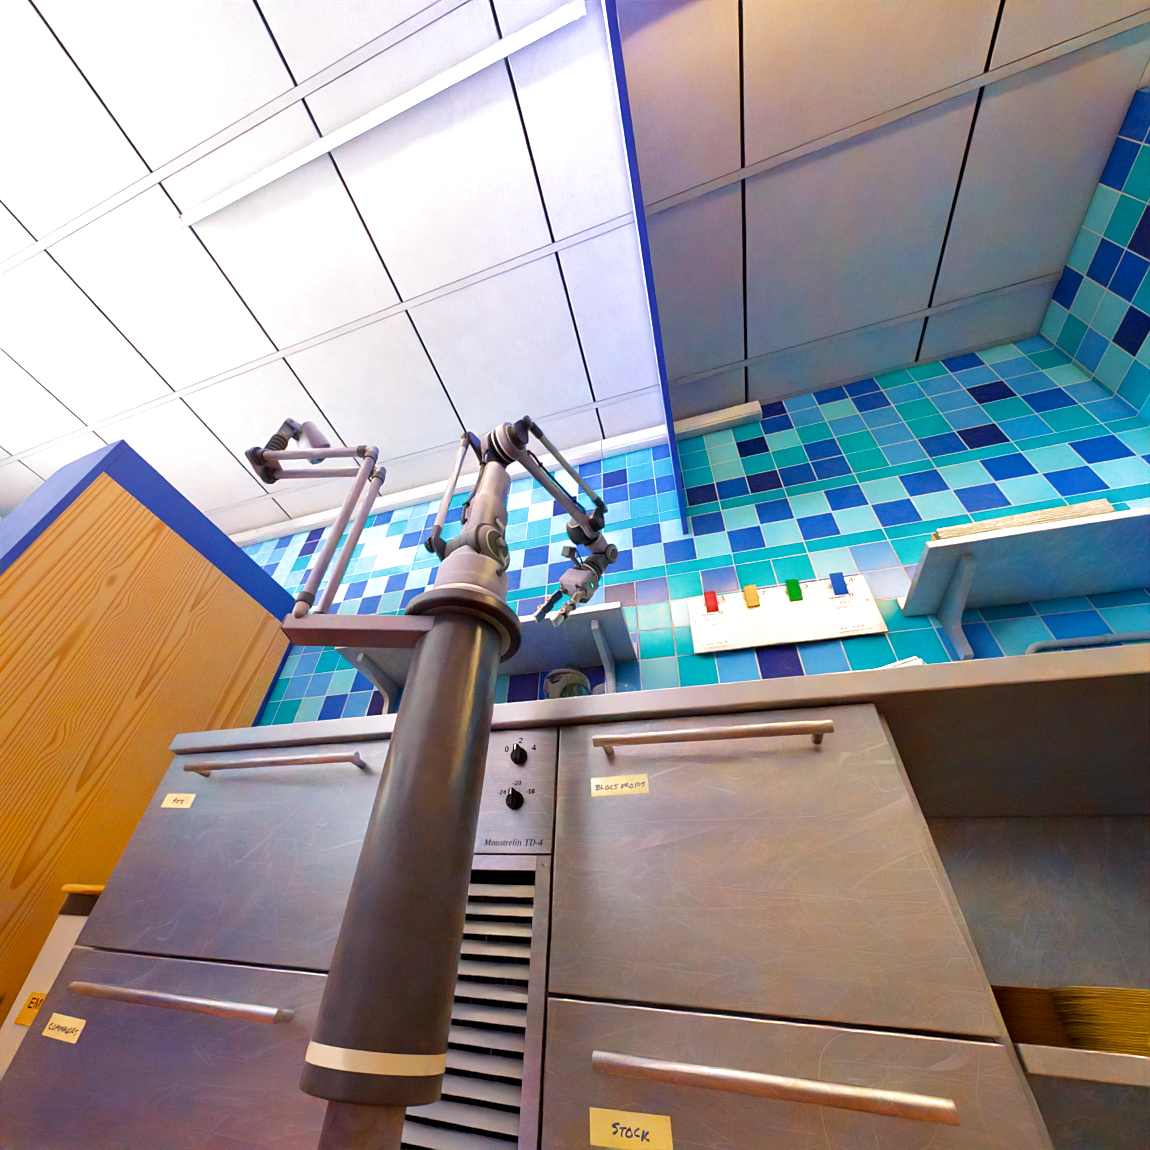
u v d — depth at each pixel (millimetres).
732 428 2051
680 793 705
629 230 1653
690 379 2018
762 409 2060
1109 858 908
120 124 1551
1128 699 639
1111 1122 740
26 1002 1065
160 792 1060
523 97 1430
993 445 1571
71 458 2618
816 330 1841
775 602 1467
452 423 2267
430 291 1850
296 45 1388
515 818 764
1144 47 1267
